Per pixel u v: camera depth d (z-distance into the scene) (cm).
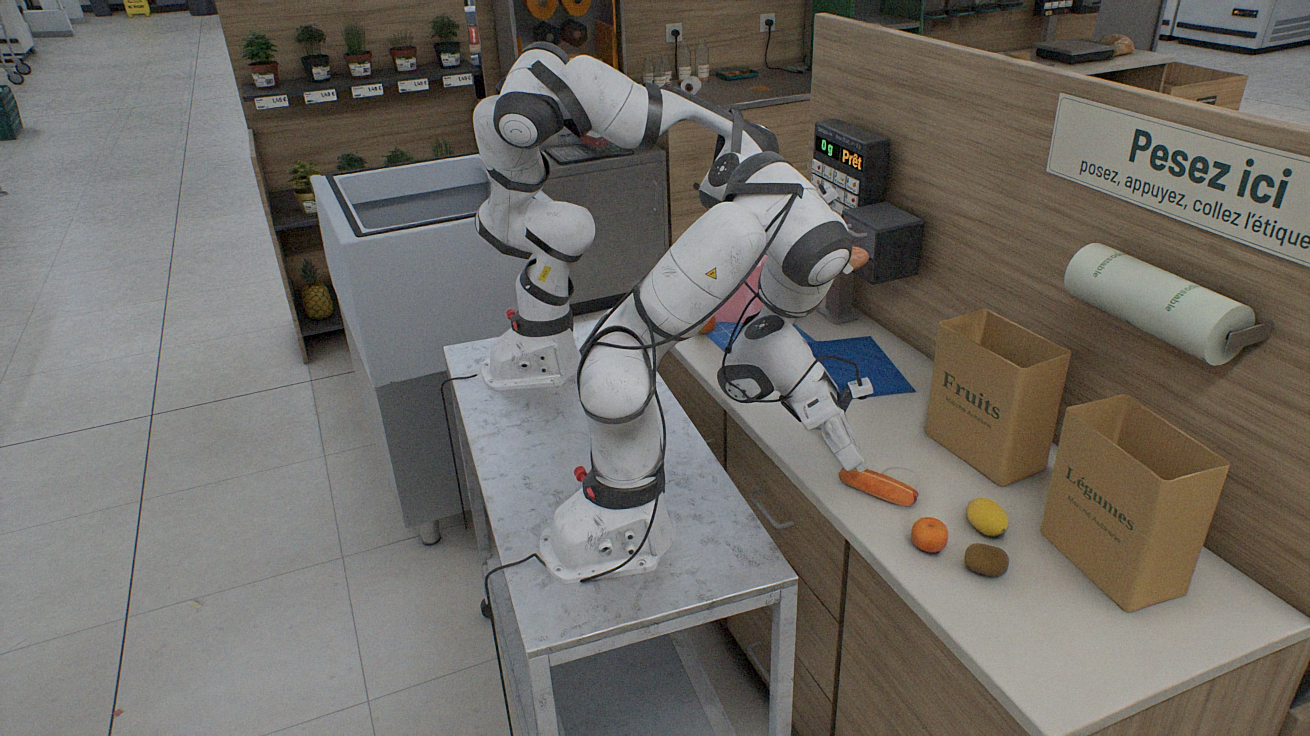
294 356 395.6
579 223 182.2
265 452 331.3
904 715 158.6
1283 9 844.0
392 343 242.1
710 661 239.5
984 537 155.9
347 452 329.7
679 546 150.3
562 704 189.3
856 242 208.7
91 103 841.9
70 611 262.9
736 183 128.0
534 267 191.5
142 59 1032.6
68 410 361.4
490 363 200.2
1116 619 138.7
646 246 416.5
